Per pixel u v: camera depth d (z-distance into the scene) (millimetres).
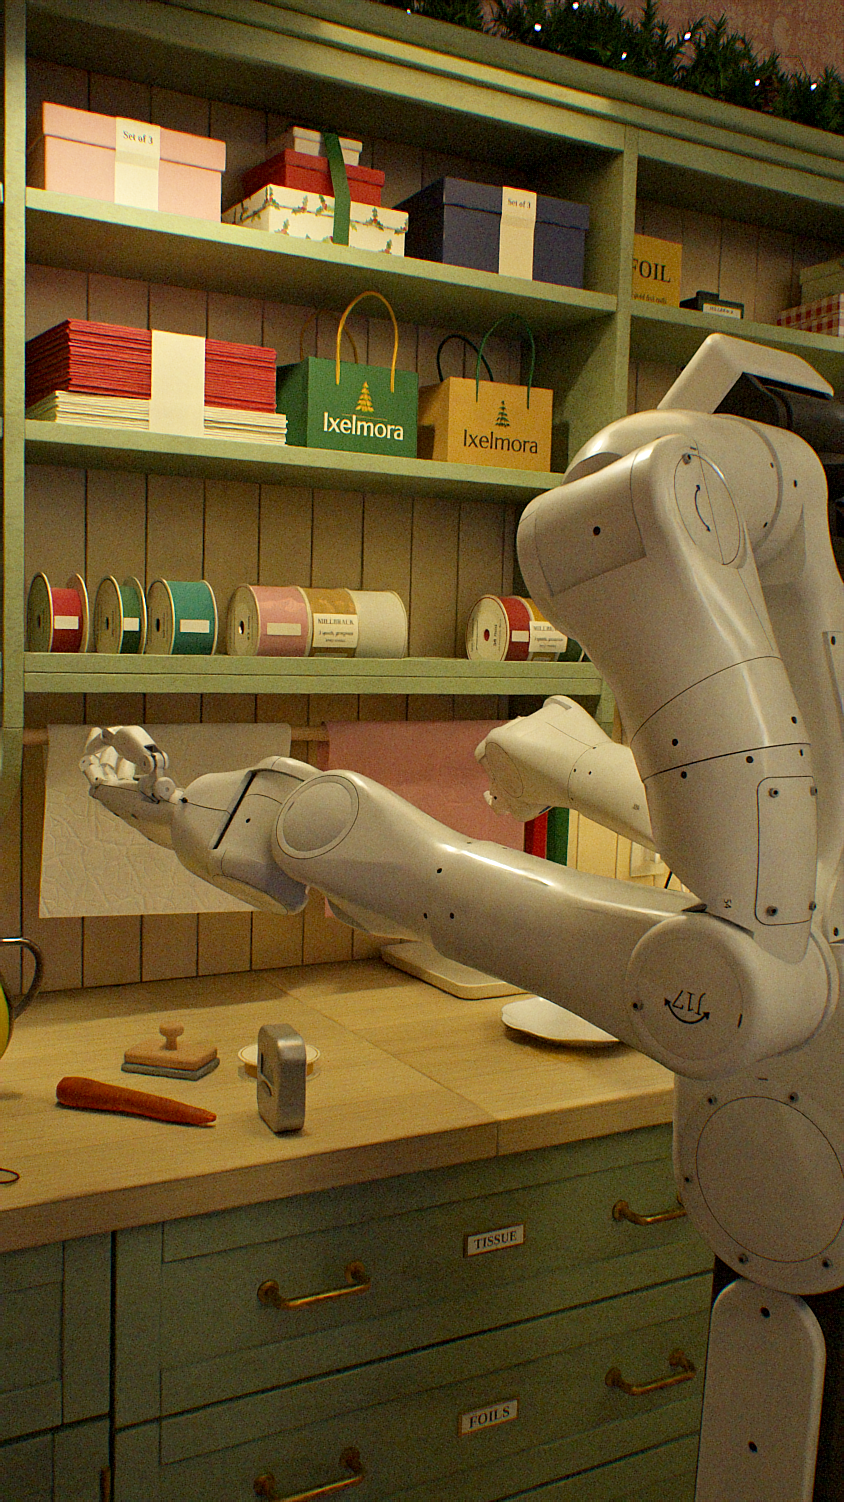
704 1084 937
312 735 1723
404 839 882
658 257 1945
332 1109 1370
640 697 742
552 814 1944
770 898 715
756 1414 960
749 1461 966
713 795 716
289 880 953
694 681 724
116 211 1490
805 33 2266
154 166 1538
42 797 1740
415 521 1970
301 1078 1290
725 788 714
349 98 1748
